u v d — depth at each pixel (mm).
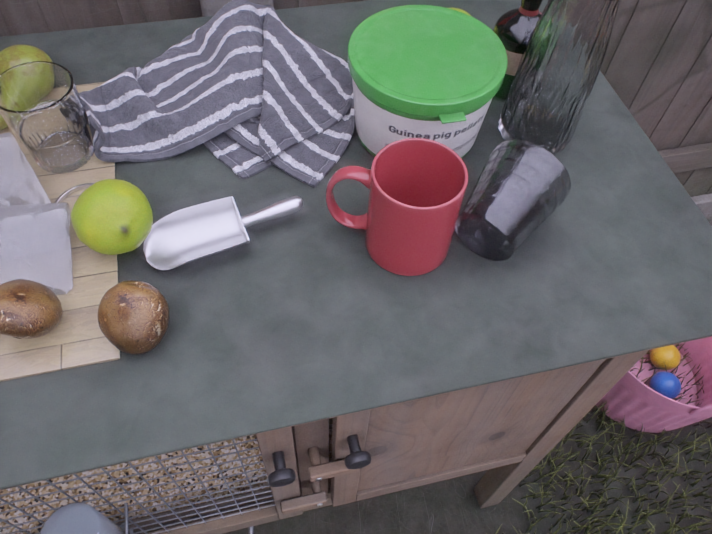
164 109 639
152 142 631
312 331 524
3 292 479
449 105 548
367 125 613
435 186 561
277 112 636
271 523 1282
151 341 489
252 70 662
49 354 499
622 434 1389
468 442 793
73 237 567
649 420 1342
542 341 528
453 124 577
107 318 484
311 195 611
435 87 561
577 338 531
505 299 551
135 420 474
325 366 506
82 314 521
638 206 621
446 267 568
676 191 635
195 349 510
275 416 480
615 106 707
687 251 590
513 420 758
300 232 584
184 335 517
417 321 534
